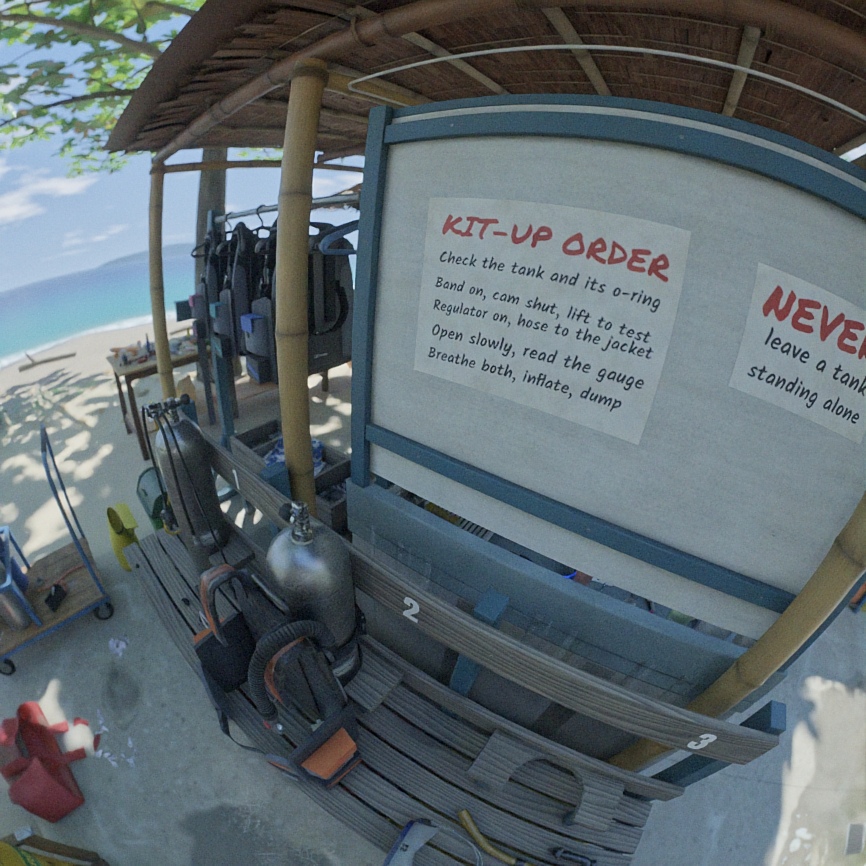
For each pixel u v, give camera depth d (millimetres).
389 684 851
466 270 686
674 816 685
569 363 634
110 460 2444
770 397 436
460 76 872
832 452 378
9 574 800
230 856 526
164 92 673
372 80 873
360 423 962
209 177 3104
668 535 612
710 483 538
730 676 487
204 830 585
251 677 490
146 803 580
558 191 534
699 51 380
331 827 745
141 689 1023
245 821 680
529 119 486
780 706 367
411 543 1003
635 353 559
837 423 363
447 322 749
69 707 761
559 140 493
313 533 687
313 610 662
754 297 408
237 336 1445
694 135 352
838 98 217
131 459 2518
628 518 654
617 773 571
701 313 472
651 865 508
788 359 400
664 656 649
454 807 630
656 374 548
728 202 380
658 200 447
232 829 632
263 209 1344
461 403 796
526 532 806
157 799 618
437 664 1171
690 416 533
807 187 272
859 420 332
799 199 300
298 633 538
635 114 402
